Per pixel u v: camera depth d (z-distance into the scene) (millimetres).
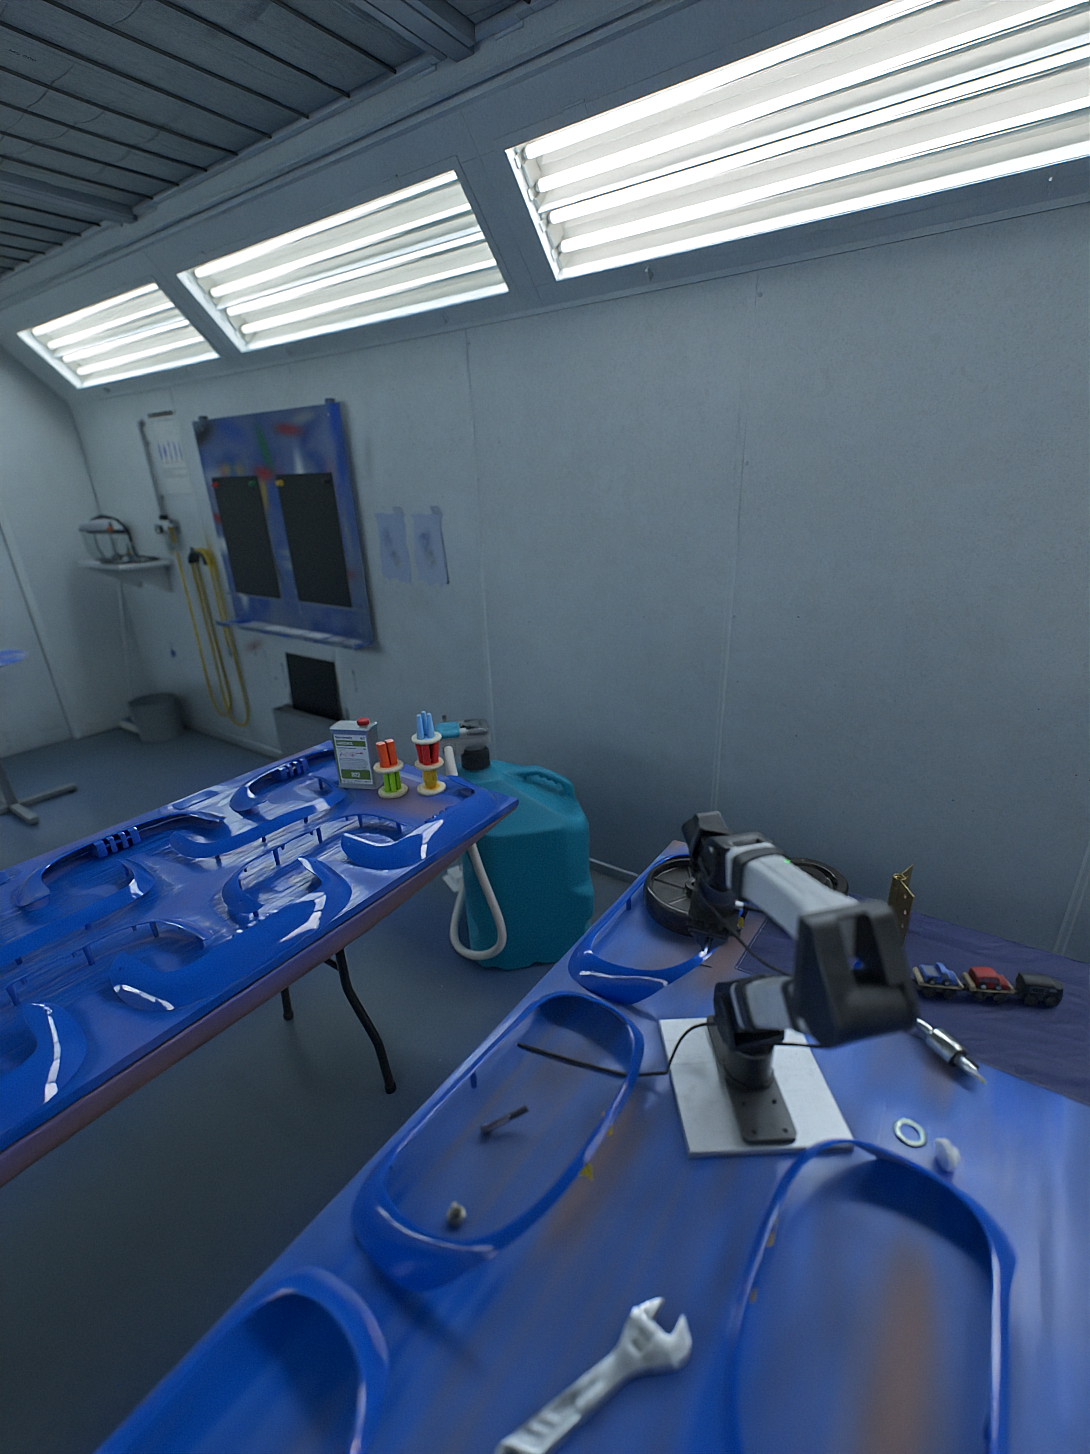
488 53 1490
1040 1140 816
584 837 2076
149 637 4399
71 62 1537
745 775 2172
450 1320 660
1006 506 1545
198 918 1282
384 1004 2059
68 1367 1240
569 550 2276
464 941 2326
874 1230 725
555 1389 608
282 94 1689
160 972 1098
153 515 3832
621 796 2507
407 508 2651
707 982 1080
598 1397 595
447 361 2307
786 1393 601
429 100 1614
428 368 2363
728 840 835
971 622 1662
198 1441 584
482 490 2405
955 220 1427
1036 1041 953
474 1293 681
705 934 970
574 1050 961
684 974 1031
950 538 1628
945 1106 862
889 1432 576
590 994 1063
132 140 1867
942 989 1032
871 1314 655
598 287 1897
